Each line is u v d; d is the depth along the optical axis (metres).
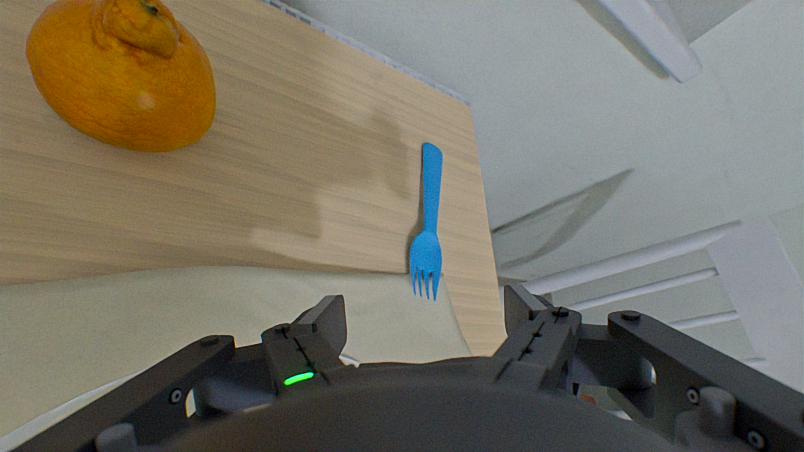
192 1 0.241
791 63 0.501
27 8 0.184
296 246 0.224
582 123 0.586
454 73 0.469
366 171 0.279
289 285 0.199
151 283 0.161
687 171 0.764
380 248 0.262
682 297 1.188
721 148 0.690
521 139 0.612
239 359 0.098
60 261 0.158
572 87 0.509
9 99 0.167
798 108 0.595
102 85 0.144
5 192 0.155
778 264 0.467
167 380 0.078
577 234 1.066
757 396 0.061
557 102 0.535
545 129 0.592
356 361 0.198
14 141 0.163
